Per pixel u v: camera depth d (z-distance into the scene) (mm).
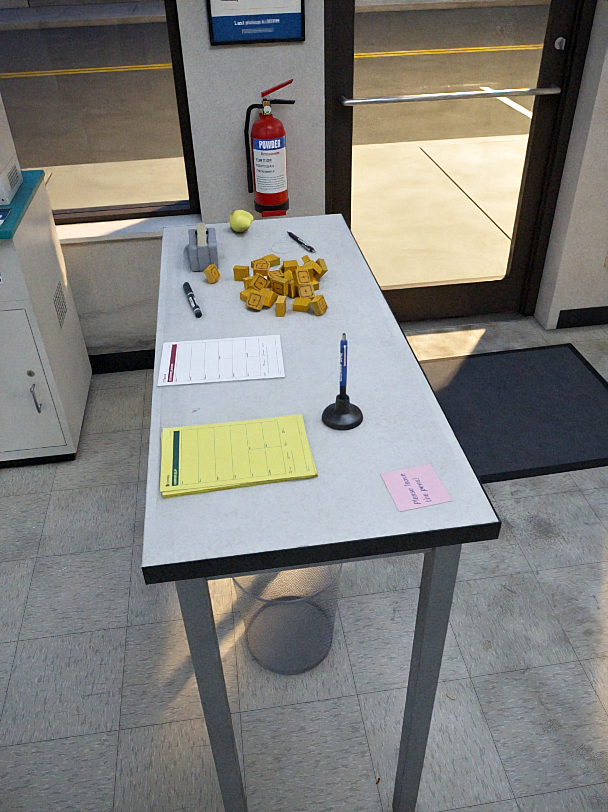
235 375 1150
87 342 2871
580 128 2693
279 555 846
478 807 1510
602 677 1755
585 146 2671
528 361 2948
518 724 1661
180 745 1640
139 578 2055
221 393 1115
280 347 1219
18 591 2026
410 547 874
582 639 1847
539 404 2696
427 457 974
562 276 3015
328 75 2506
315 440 1011
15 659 1841
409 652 1830
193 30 2238
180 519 888
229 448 992
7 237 1919
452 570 966
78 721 1695
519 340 3105
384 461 970
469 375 2873
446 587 988
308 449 984
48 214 2401
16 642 1884
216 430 1026
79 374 2630
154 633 1898
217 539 858
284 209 2505
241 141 2472
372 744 1631
